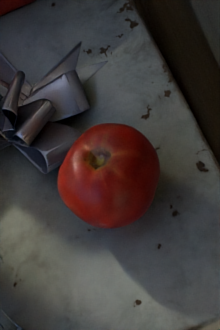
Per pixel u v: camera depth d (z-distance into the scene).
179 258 0.416
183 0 0.590
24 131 0.450
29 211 0.461
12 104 0.450
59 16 0.533
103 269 0.427
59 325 0.418
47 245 0.445
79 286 0.426
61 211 0.454
